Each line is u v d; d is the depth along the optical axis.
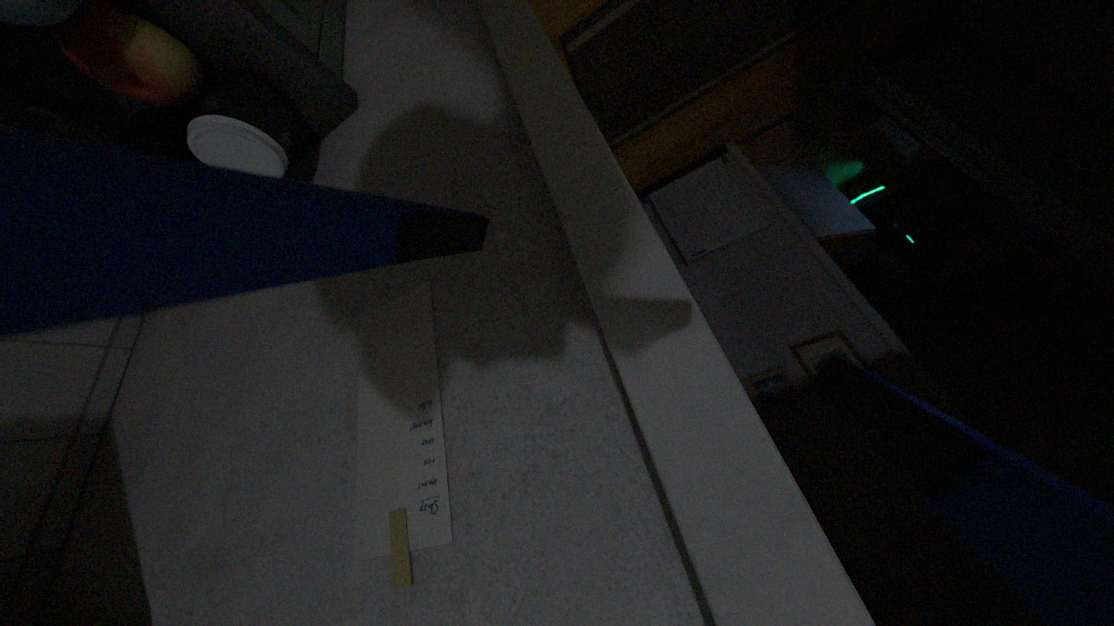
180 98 0.304
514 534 0.159
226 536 0.258
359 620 0.182
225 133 0.294
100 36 0.253
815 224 2.048
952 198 3.428
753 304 1.639
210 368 0.367
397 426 0.212
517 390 0.183
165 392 0.402
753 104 1.737
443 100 0.323
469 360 0.205
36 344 0.433
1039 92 1.405
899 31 1.596
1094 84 1.275
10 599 0.351
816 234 1.992
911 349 3.487
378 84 0.408
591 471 0.152
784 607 0.097
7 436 0.388
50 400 0.424
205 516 0.280
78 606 0.330
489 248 0.229
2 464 0.378
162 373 0.426
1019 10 1.375
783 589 0.099
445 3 0.395
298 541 0.222
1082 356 2.903
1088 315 3.028
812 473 1.346
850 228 2.136
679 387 0.129
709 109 1.672
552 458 0.162
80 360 0.460
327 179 0.387
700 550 0.110
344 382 0.253
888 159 2.857
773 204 1.734
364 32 0.495
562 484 0.156
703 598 0.121
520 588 0.150
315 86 0.376
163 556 0.289
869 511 1.242
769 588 0.100
